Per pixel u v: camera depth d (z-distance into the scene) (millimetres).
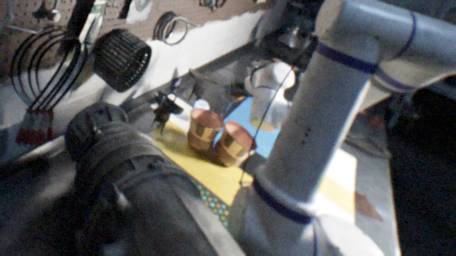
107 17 1125
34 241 942
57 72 1003
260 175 929
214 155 1529
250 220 895
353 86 814
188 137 1520
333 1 861
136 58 1278
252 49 3235
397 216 3064
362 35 801
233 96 1567
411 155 4266
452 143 5059
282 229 866
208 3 1769
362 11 800
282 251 872
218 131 1461
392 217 1536
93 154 924
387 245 1368
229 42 2630
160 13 1420
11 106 984
